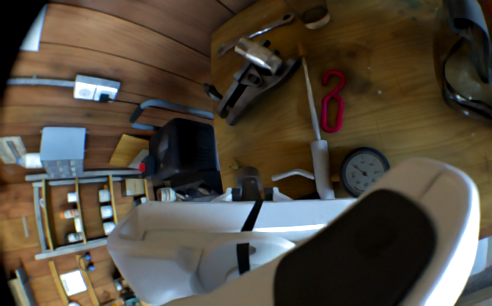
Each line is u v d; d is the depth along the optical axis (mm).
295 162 291
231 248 78
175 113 753
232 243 77
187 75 525
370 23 219
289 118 291
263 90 274
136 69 372
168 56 395
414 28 189
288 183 299
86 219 934
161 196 1622
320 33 257
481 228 172
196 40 383
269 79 266
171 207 116
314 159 253
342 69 249
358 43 233
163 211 110
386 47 215
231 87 286
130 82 410
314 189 281
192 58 451
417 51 195
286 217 122
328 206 140
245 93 283
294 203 141
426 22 176
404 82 212
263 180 319
